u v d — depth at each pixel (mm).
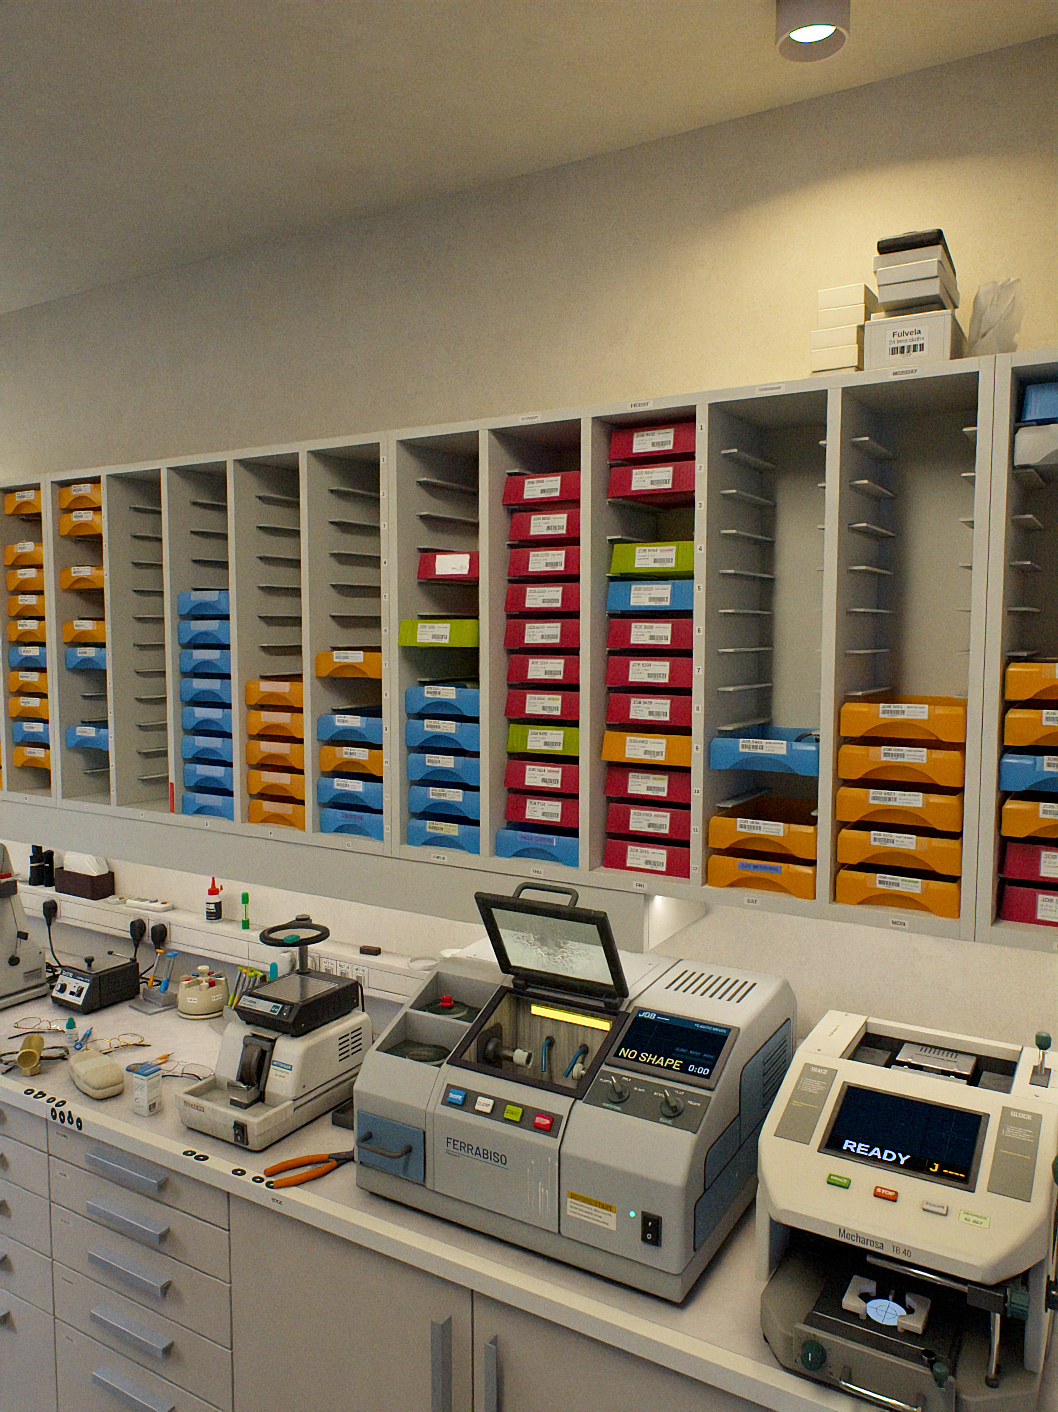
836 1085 1396
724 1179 1470
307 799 2008
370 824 1949
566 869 1715
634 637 1668
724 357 1801
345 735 1983
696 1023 1541
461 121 1774
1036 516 1549
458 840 1840
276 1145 1807
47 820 2451
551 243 1961
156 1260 1857
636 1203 1378
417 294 2129
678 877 1652
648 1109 1426
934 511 1623
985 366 1338
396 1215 1592
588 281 1927
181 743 2215
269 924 2474
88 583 2349
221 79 1638
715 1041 1501
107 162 1931
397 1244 1530
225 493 2291
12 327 2836
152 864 2264
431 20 1479
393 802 1896
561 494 1713
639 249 1870
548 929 1596
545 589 1752
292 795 2069
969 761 1379
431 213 2098
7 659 2509
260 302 2356
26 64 1595
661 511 1837
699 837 1588
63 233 2278
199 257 2425
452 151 1885
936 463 1617
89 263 2465
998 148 1559
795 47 1462
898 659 1666
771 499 1756
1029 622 1563
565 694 1750
